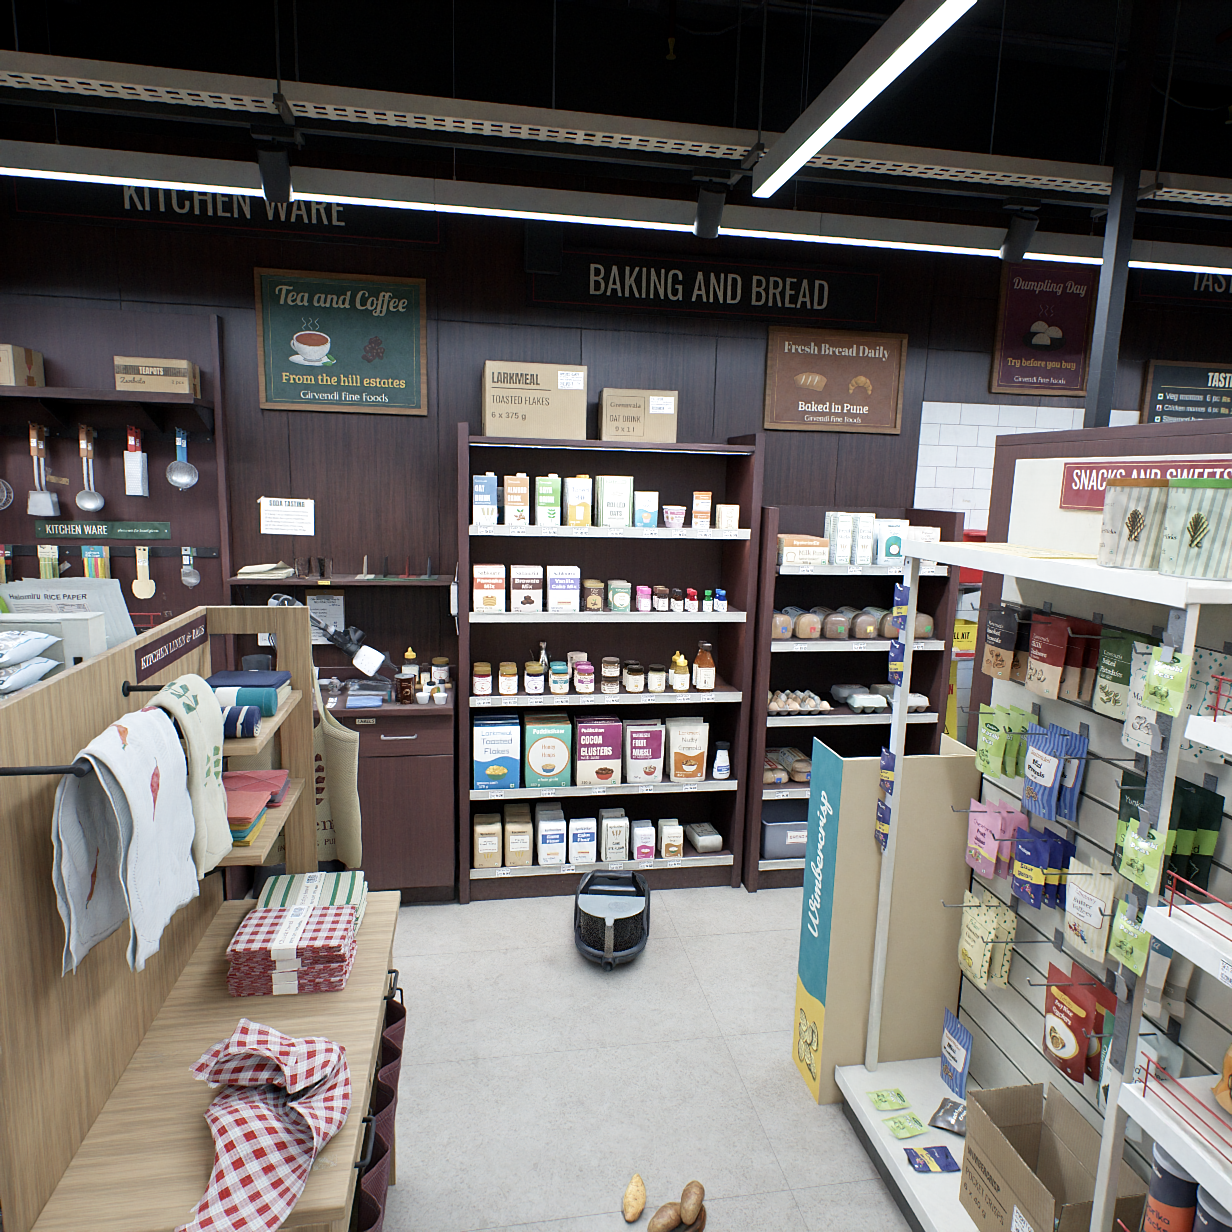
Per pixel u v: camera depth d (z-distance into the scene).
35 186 3.148
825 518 3.914
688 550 3.826
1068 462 1.979
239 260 3.325
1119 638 1.710
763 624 3.488
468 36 3.333
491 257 3.484
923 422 3.933
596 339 3.612
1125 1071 1.453
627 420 3.409
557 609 3.390
